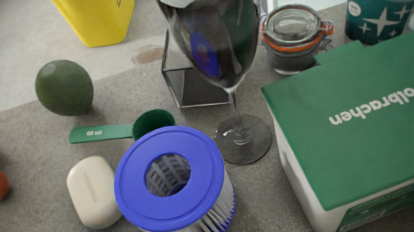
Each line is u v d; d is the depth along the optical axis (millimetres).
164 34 1933
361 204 255
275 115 278
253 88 454
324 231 314
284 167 364
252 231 353
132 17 2082
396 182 229
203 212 291
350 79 281
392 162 236
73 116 493
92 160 405
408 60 280
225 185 321
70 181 399
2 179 422
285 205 361
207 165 315
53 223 405
